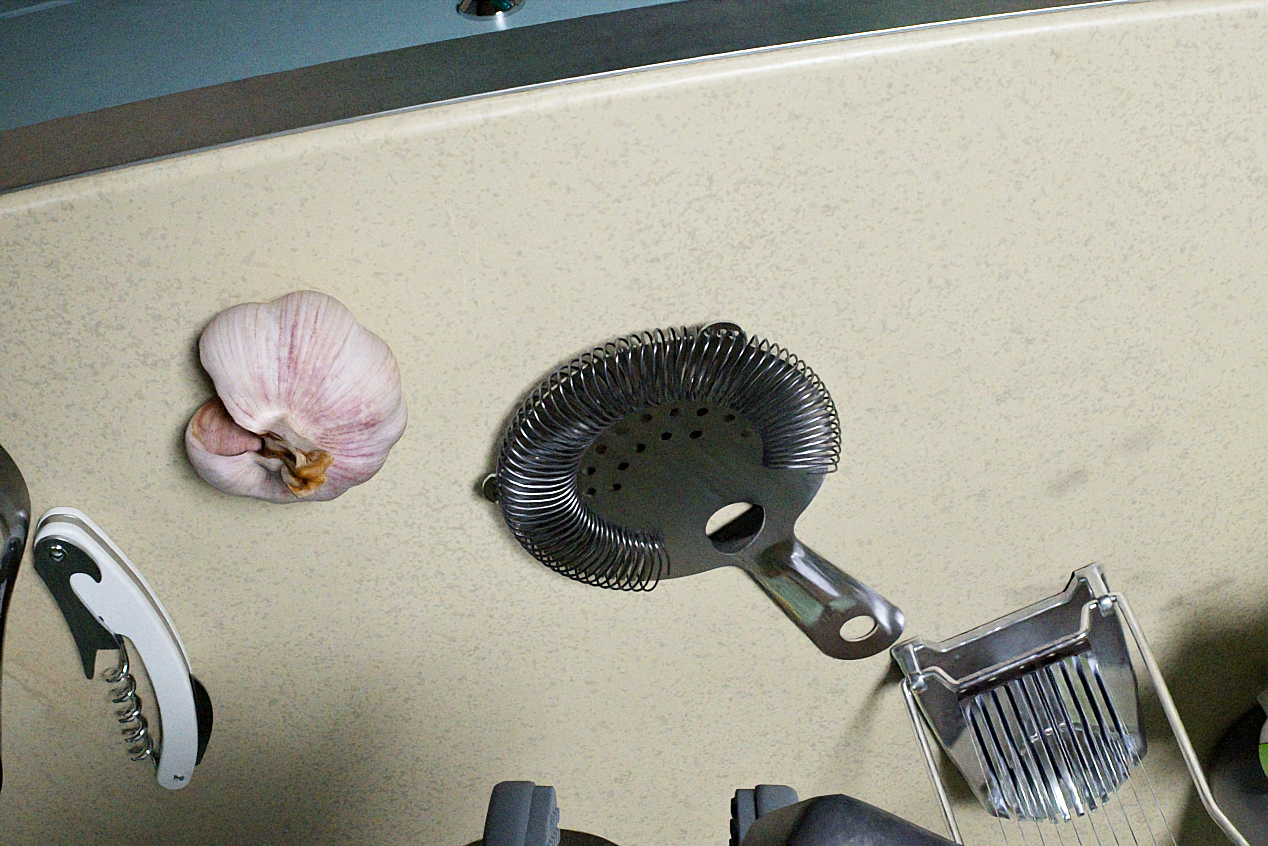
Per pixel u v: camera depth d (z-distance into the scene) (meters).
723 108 0.378
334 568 0.459
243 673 0.483
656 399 0.413
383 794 0.530
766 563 0.472
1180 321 0.440
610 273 0.405
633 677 0.506
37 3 0.532
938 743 0.552
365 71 0.388
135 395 0.409
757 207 0.397
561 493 0.438
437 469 0.439
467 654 0.489
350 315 0.383
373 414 0.381
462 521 0.453
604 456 0.431
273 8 0.496
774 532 0.463
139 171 0.369
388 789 0.528
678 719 0.523
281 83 0.389
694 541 0.460
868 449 0.456
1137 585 0.512
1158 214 0.414
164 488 0.431
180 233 0.379
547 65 0.378
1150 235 0.418
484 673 0.496
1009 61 0.378
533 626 0.485
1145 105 0.391
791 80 0.375
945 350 0.435
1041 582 0.504
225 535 0.445
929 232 0.409
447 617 0.478
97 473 0.424
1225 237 0.422
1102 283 0.427
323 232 0.385
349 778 0.522
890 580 0.493
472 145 0.375
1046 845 0.607
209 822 0.529
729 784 0.550
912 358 0.436
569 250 0.398
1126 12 0.375
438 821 0.543
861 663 0.517
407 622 0.477
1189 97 0.391
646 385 0.421
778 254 0.407
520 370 0.421
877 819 0.102
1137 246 0.420
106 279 0.385
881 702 0.532
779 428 0.427
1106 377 0.450
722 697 0.519
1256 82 0.390
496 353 0.416
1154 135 0.397
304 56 0.465
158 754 0.499
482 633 0.484
